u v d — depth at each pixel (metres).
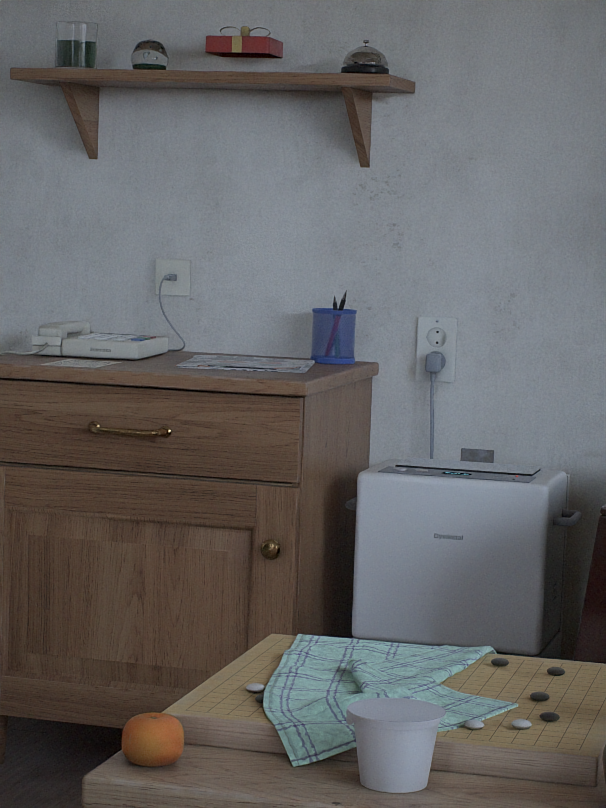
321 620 3.560
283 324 3.853
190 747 2.080
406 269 3.779
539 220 3.704
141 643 3.469
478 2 3.700
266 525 3.388
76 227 3.950
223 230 3.870
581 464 3.721
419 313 3.780
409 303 3.783
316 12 3.784
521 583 3.403
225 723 2.078
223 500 3.405
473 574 3.424
